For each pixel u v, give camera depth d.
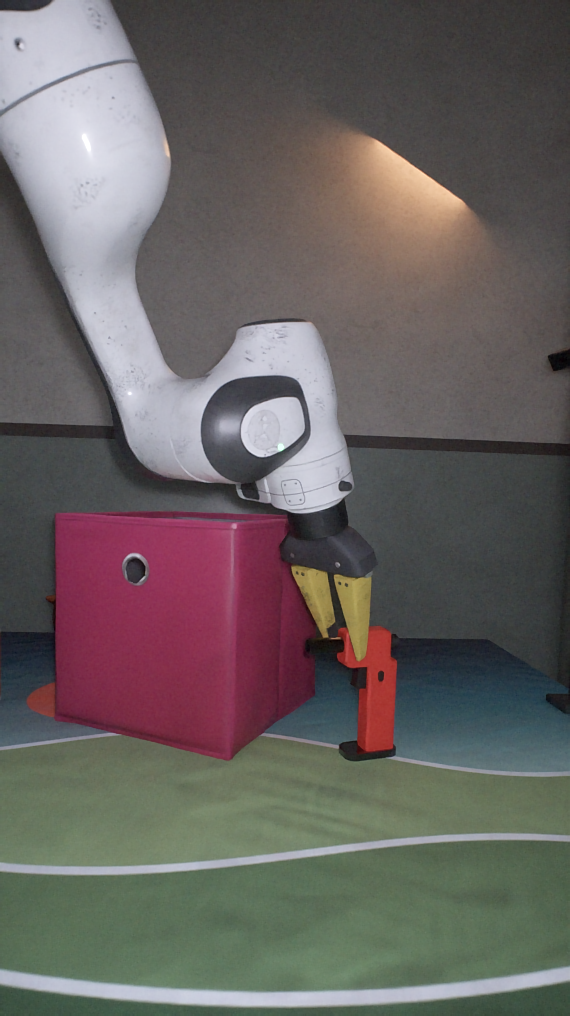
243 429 0.484
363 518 1.450
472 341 1.439
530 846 0.531
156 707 0.722
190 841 0.524
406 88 1.387
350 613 0.647
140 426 0.543
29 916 0.423
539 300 1.444
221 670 0.685
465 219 1.418
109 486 1.401
